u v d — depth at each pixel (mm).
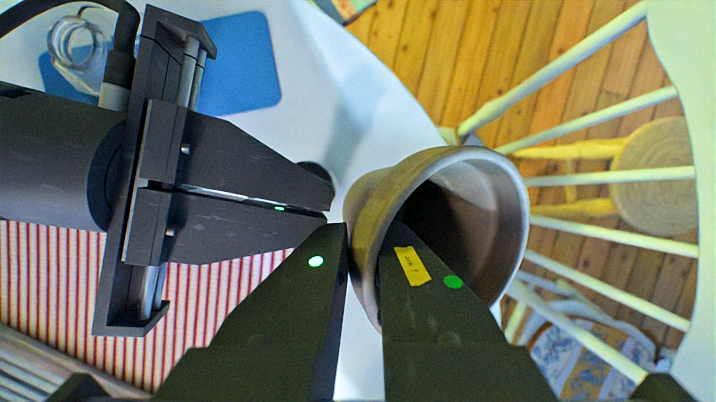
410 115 325
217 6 317
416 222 210
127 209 108
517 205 141
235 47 318
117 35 107
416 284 84
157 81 110
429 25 1019
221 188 116
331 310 78
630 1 999
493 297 153
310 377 53
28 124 86
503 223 155
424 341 66
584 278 378
